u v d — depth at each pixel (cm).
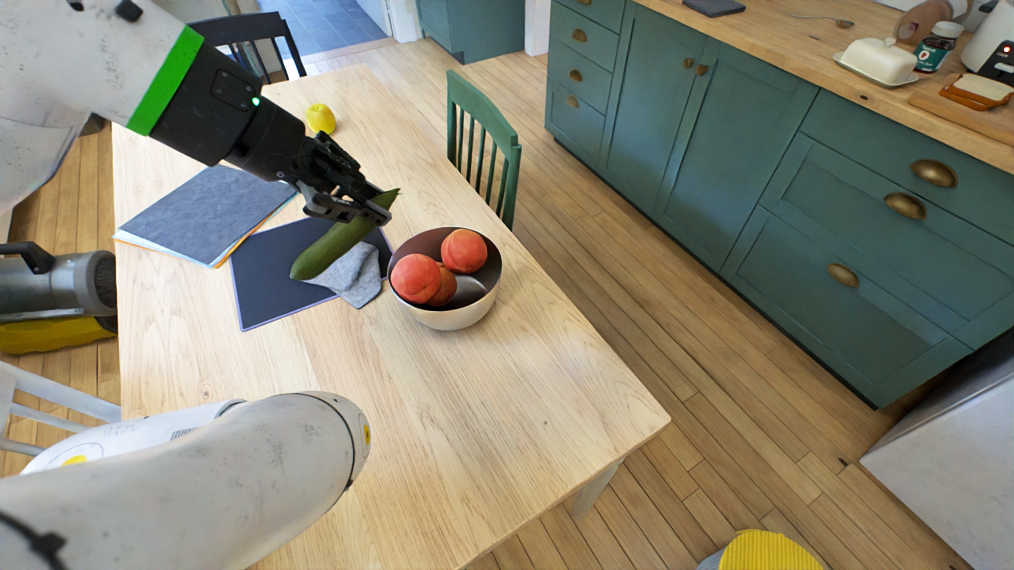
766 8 139.8
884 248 118.8
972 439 103.1
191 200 100.7
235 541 23.4
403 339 77.9
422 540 57.8
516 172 103.5
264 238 93.6
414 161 112.4
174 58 34.3
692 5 137.9
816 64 114.0
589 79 193.4
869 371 137.0
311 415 37.6
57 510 15.3
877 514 128.2
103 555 15.3
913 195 107.5
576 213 212.6
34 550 13.5
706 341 166.1
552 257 193.7
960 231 102.4
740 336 167.6
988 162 91.8
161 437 41.2
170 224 95.5
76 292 144.3
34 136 34.4
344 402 47.1
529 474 63.3
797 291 147.5
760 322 171.9
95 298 147.3
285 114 42.6
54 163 37.8
